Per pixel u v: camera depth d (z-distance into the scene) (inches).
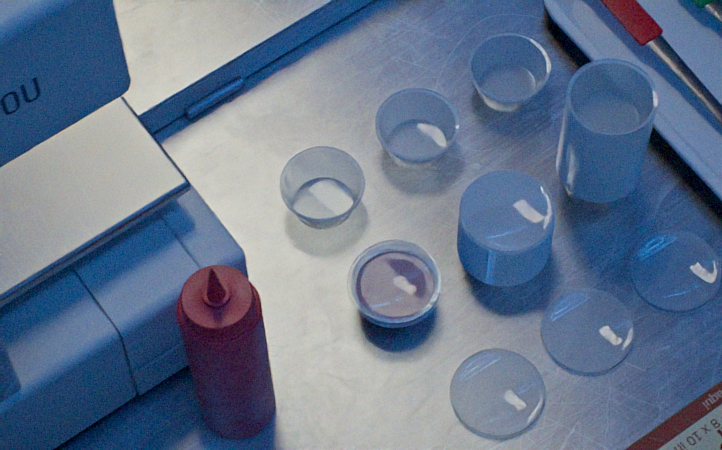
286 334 52.49
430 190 54.60
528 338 52.36
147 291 48.11
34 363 47.20
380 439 51.00
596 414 51.28
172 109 55.14
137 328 47.94
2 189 47.98
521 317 52.67
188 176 54.89
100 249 48.69
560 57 56.70
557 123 55.62
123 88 39.09
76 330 47.62
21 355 47.31
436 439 50.98
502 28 57.21
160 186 47.97
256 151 55.26
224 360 46.38
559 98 56.02
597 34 56.94
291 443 50.97
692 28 57.01
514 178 52.40
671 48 55.93
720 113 55.03
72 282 48.26
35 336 47.55
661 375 51.80
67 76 37.48
